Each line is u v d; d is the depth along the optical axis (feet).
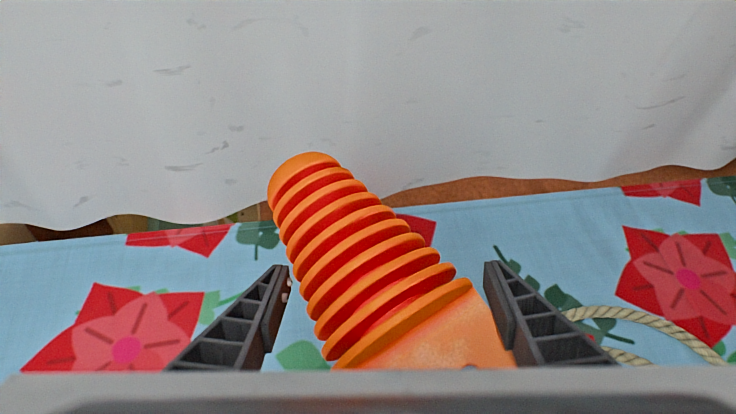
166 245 1.344
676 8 1.102
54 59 0.991
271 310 0.439
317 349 1.188
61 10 0.913
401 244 0.481
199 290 1.267
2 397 0.231
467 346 0.487
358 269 0.465
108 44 0.964
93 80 1.035
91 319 1.205
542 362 0.357
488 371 0.238
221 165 1.264
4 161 1.142
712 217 1.496
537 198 1.508
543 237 1.421
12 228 2.828
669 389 0.223
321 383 0.234
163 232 1.369
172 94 1.057
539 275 1.343
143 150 1.181
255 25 1.031
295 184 0.543
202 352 0.399
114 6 0.902
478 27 1.106
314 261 0.511
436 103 1.256
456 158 1.456
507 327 0.417
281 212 0.531
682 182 1.578
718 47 1.204
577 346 0.391
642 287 1.335
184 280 1.282
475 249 1.384
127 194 1.333
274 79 1.142
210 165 1.245
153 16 0.921
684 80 1.271
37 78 1.012
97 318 1.208
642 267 1.374
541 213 1.474
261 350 0.422
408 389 0.229
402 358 0.487
